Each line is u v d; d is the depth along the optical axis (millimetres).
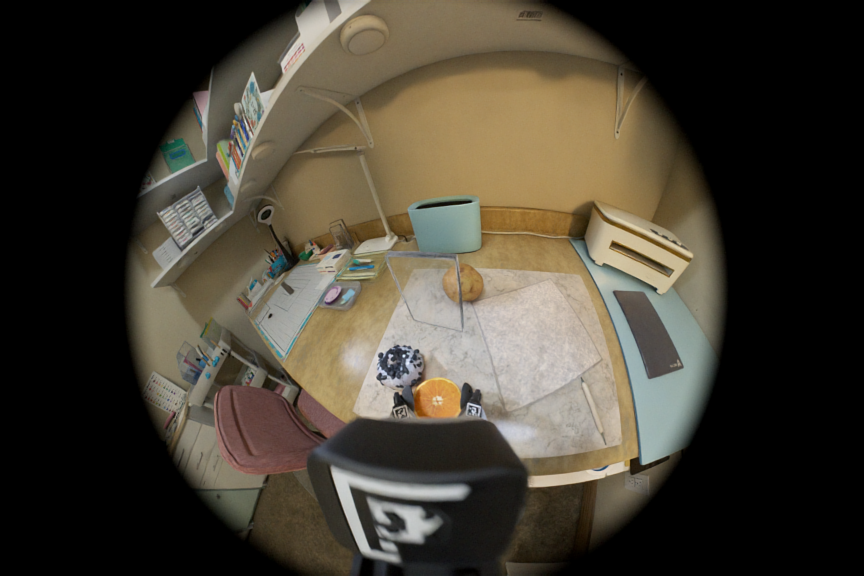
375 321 353
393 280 439
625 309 168
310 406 478
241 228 624
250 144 157
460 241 423
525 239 436
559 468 80
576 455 81
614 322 173
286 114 153
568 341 201
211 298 435
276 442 178
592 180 240
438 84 208
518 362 213
